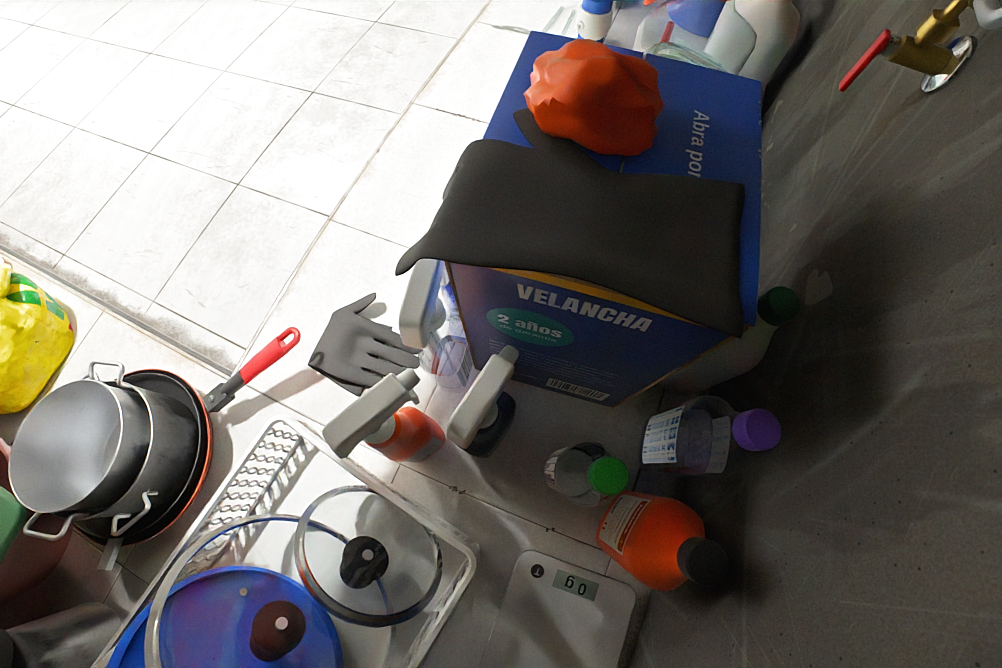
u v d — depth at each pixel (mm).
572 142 304
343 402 613
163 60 1072
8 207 888
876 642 209
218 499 472
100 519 513
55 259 828
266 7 1148
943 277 260
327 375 625
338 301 672
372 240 713
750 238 273
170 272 809
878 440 268
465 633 500
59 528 540
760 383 467
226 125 961
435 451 568
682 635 402
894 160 352
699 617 388
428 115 821
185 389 567
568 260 258
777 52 672
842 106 484
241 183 890
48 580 514
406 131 805
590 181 284
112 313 670
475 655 490
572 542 540
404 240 712
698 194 277
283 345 564
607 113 266
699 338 293
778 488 358
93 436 545
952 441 214
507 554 536
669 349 330
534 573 508
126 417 463
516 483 570
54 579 514
